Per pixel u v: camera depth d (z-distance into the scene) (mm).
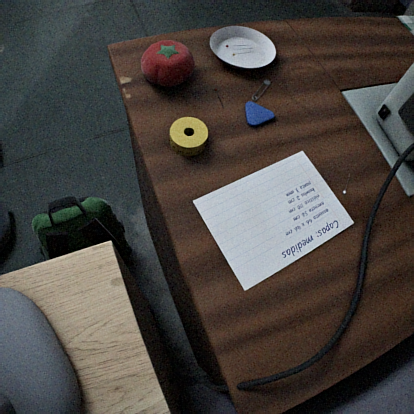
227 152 361
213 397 594
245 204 337
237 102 393
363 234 340
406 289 319
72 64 1382
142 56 372
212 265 307
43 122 1234
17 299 337
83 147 1206
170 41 371
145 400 334
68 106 1279
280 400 262
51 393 293
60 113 1261
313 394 267
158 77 366
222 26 457
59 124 1238
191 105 383
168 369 677
